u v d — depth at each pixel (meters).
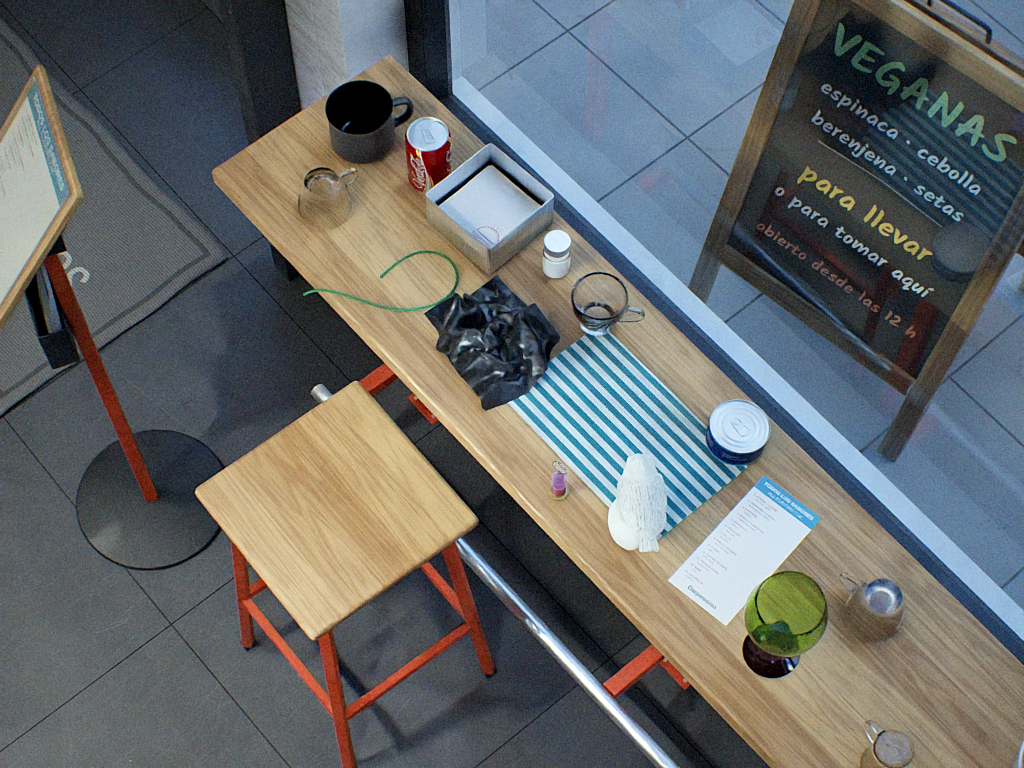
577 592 3.563
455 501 2.836
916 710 2.379
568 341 2.636
